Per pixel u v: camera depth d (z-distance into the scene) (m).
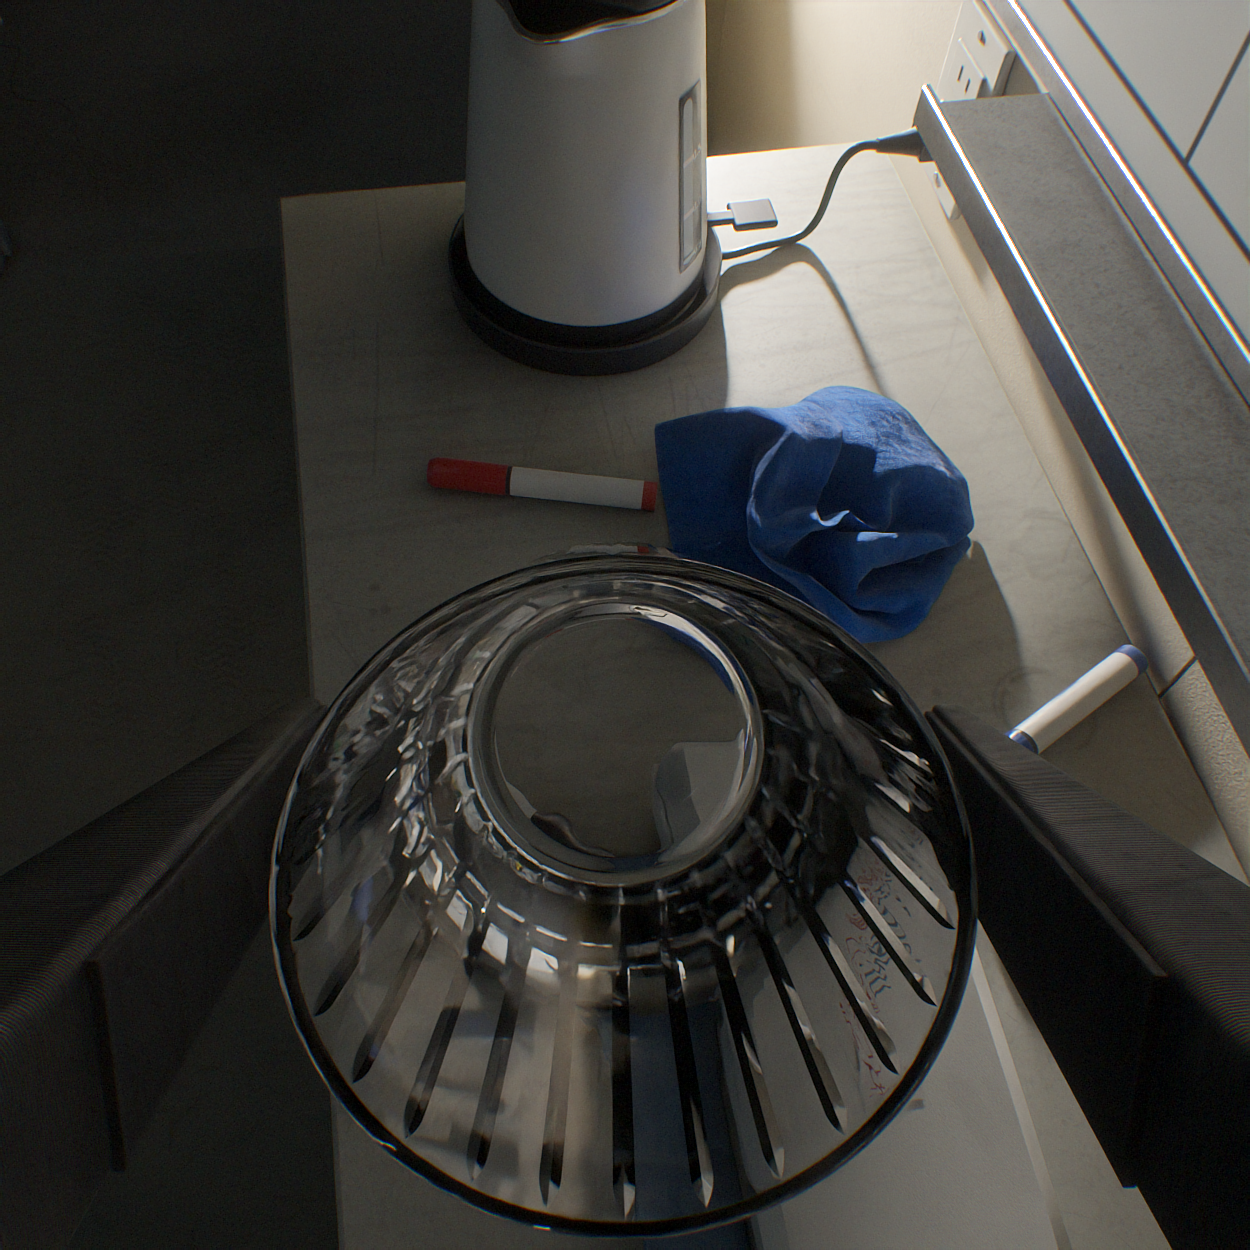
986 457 0.697
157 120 2.248
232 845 0.117
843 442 0.651
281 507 1.758
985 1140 0.422
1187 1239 0.082
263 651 1.622
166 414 1.850
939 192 0.773
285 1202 1.258
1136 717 0.605
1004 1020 0.521
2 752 1.531
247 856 0.121
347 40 2.404
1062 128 0.596
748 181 0.830
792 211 0.813
